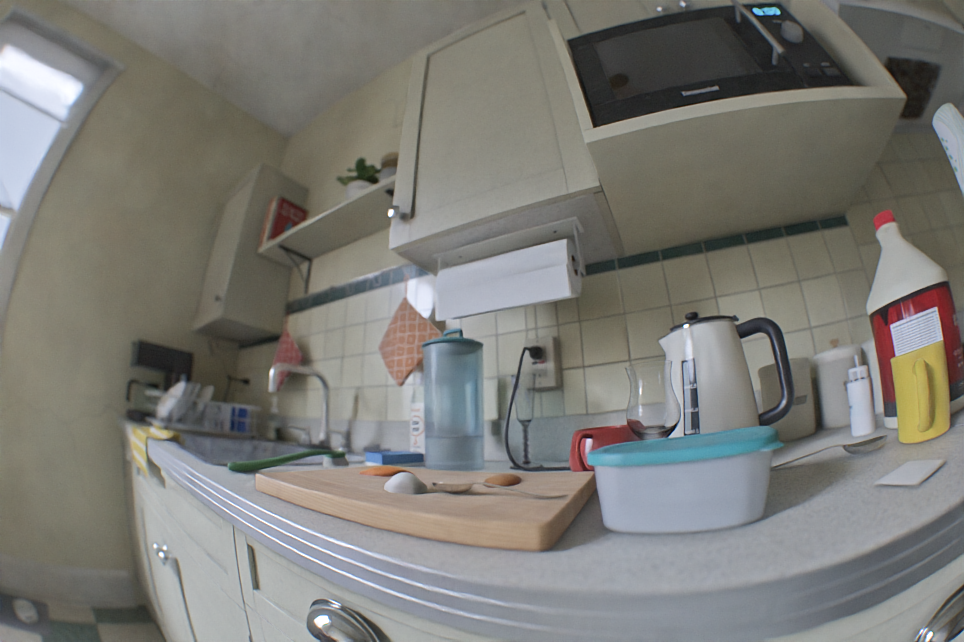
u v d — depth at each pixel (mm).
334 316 1266
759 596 97
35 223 644
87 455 781
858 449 209
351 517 278
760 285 636
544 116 667
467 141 752
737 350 437
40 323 677
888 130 275
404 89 1505
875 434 254
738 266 670
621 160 496
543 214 649
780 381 391
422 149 820
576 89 497
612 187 564
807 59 315
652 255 779
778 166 452
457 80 843
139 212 1171
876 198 486
